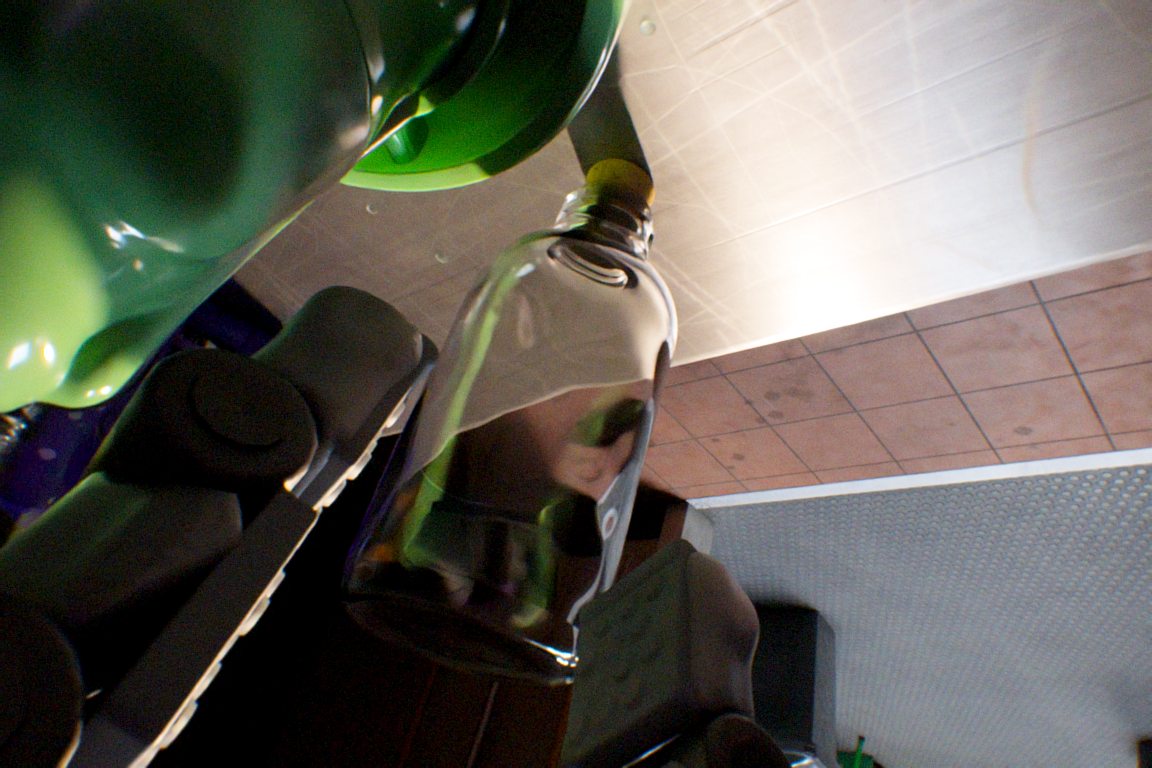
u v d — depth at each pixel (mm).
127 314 87
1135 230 148
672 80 149
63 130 68
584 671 87
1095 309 1272
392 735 2384
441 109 154
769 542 2252
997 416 1547
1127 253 153
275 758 2682
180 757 3101
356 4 90
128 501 52
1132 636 2124
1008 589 2098
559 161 172
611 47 122
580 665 88
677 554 88
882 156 150
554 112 134
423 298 227
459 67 132
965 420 1583
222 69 76
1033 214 151
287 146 88
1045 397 1468
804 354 1553
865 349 1494
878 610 2426
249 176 84
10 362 75
